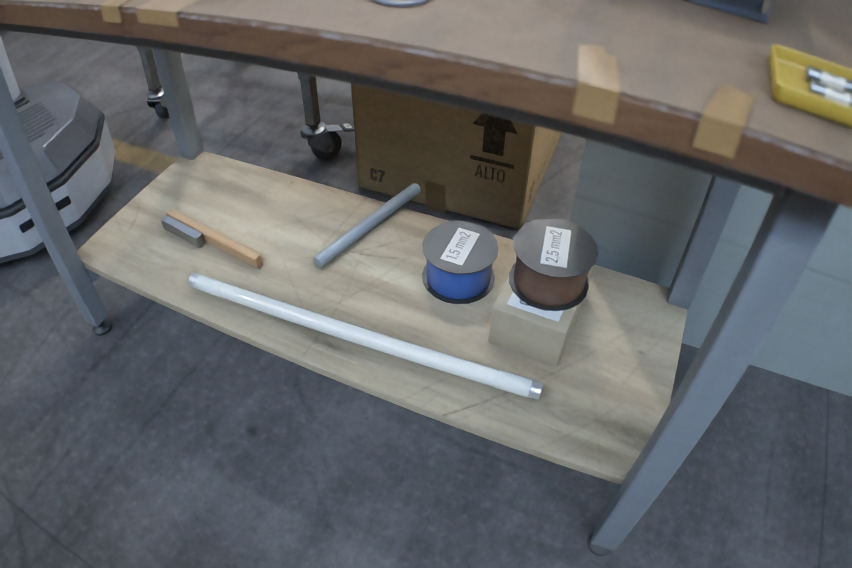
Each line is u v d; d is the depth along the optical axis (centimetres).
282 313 93.6
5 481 89.7
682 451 60.6
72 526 85.5
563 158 157.3
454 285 96.0
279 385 107.7
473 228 100.2
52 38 227.6
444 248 96.8
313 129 147.7
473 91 37.8
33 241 123.9
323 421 102.7
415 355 88.0
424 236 109.1
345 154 157.9
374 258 105.2
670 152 40.0
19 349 111.1
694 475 94.1
